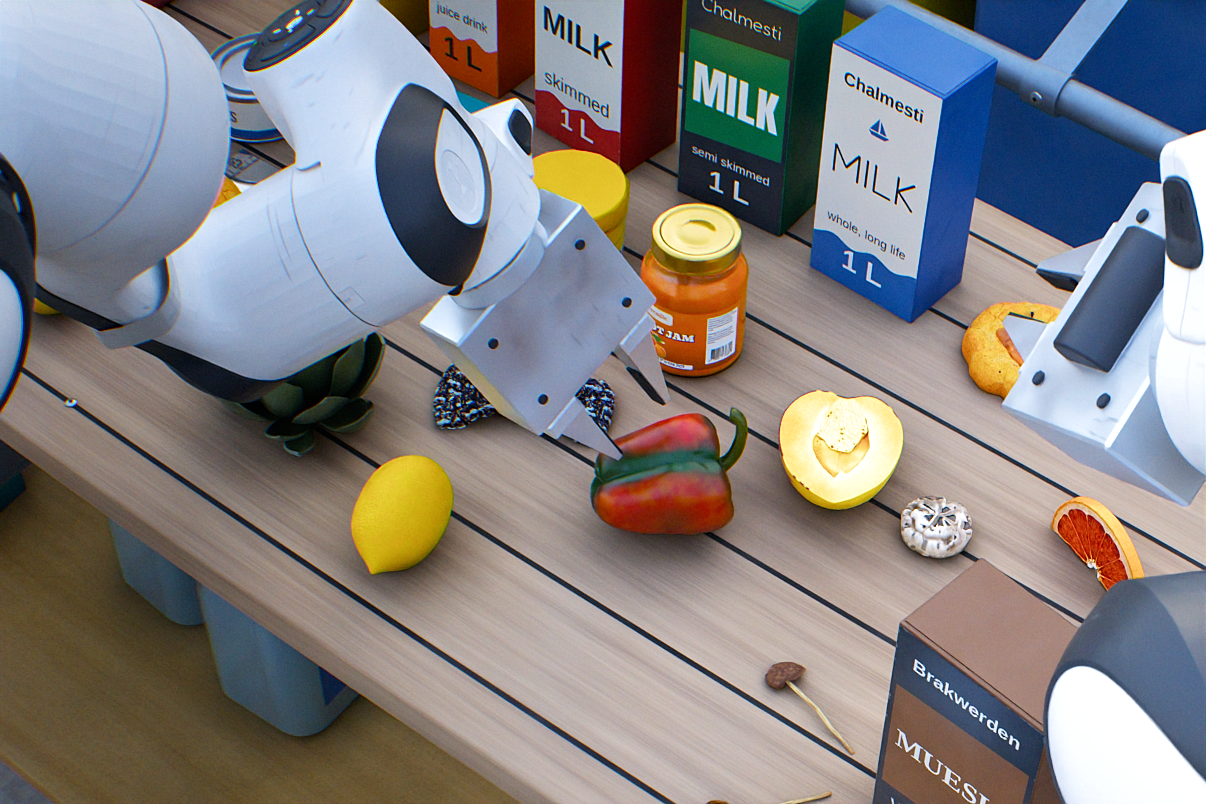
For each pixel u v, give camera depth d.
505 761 1.241
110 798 1.837
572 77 1.540
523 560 1.337
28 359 1.381
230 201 1.021
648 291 1.243
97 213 0.765
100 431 1.351
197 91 0.791
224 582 1.299
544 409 1.222
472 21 1.574
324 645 1.274
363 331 1.038
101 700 1.900
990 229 1.601
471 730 1.251
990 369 1.479
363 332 1.039
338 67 1.007
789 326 1.504
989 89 1.419
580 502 1.374
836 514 1.400
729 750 1.271
